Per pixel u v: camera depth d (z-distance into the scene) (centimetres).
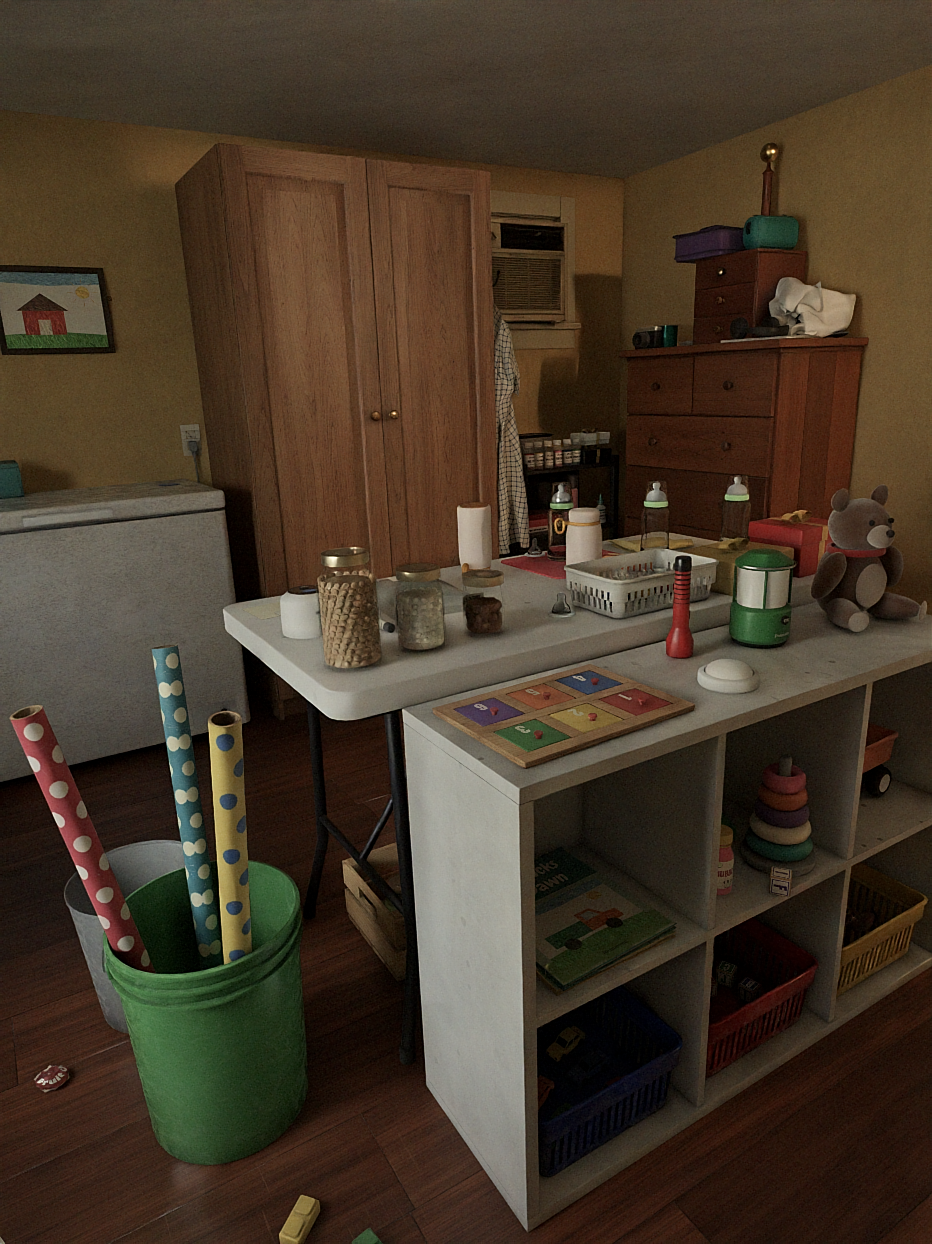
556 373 389.6
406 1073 142.2
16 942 180.7
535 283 357.3
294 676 128.3
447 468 304.6
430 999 130.5
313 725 168.4
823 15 222.7
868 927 163.1
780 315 296.4
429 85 257.5
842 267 299.9
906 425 290.2
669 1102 131.8
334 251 264.7
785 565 134.0
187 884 141.0
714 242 306.2
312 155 254.2
